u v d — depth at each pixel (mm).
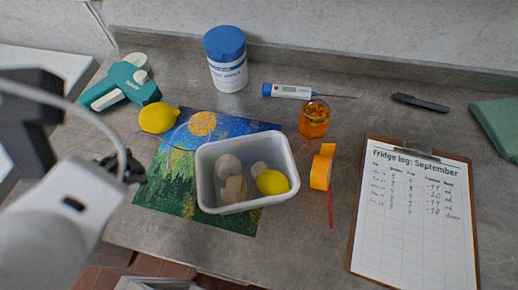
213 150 517
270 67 740
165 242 514
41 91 208
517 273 451
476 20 535
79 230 231
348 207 527
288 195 442
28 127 216
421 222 500
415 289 446
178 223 532
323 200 537
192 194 560
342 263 476
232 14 666
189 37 740
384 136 601
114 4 733
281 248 496
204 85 720
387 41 625
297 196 545
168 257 500
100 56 961
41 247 200
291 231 510
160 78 745
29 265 186
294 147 604
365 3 561
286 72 726
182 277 1272
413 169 555
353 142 601
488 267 459
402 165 561
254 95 691
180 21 727
